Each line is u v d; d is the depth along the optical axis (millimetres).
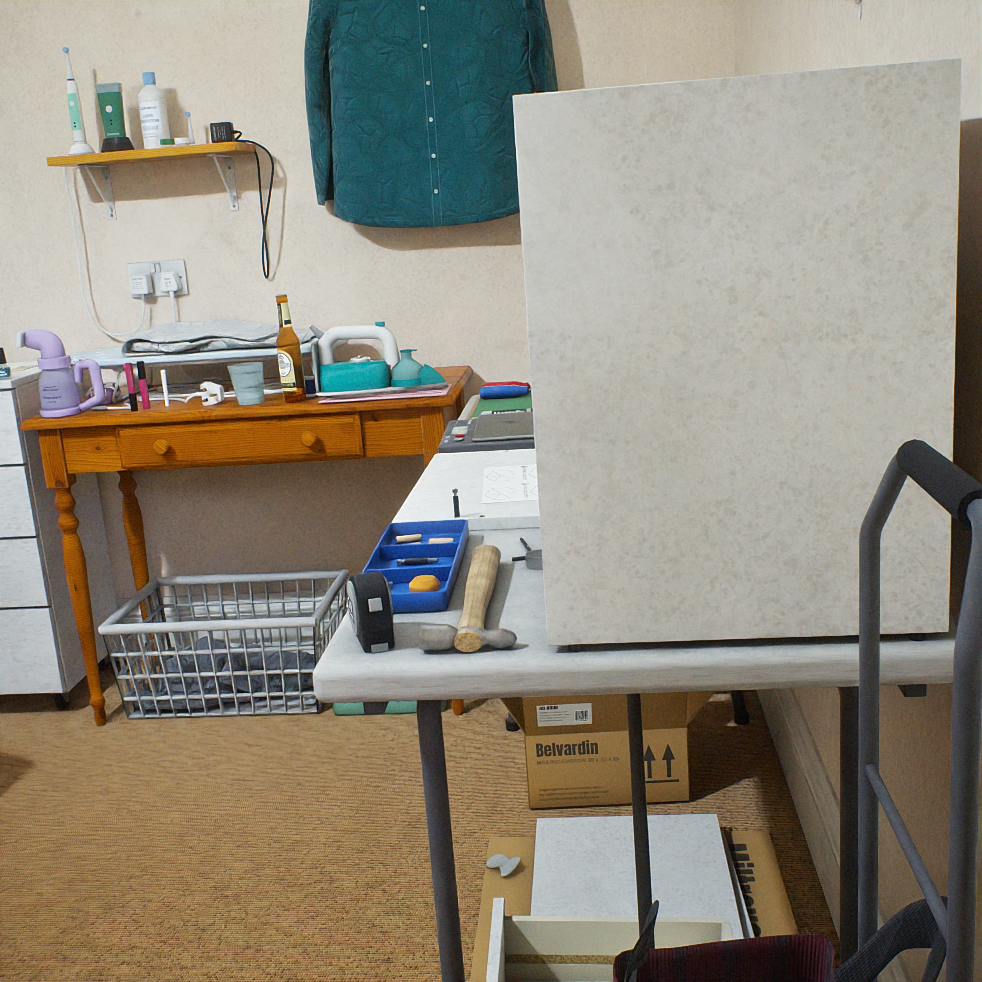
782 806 2192
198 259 2914
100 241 2924
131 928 1964
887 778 1519
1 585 2739
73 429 2590
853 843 1165
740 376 989
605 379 1001
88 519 2974
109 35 2800
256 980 1806
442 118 2700
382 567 1350
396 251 2867
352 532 3054
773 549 1024
